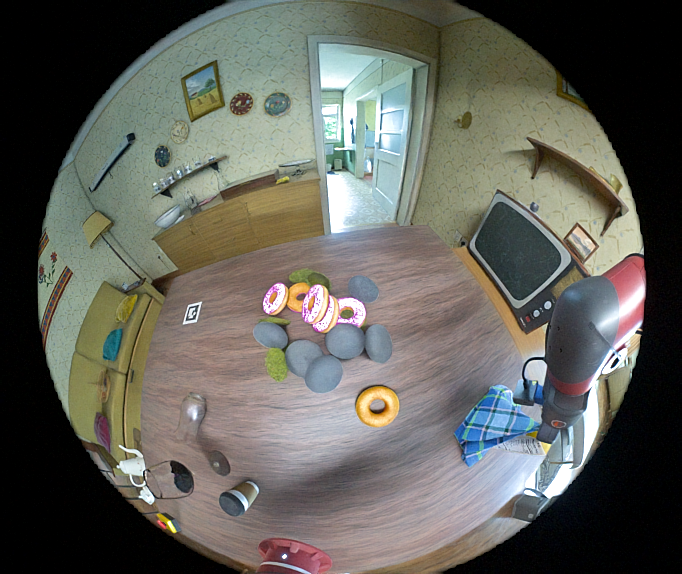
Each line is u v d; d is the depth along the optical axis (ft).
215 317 1.487
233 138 2.457
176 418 0.684
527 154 0.973
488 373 0.989
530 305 1.300
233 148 2.683
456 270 1.844
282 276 1.843
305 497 0.468
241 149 2.798
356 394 1.063
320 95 2.137
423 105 2.394
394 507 0.371
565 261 0.665
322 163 3.783
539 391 0.272
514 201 1.273
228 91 1.340
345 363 1.232
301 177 3.141
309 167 3.843
